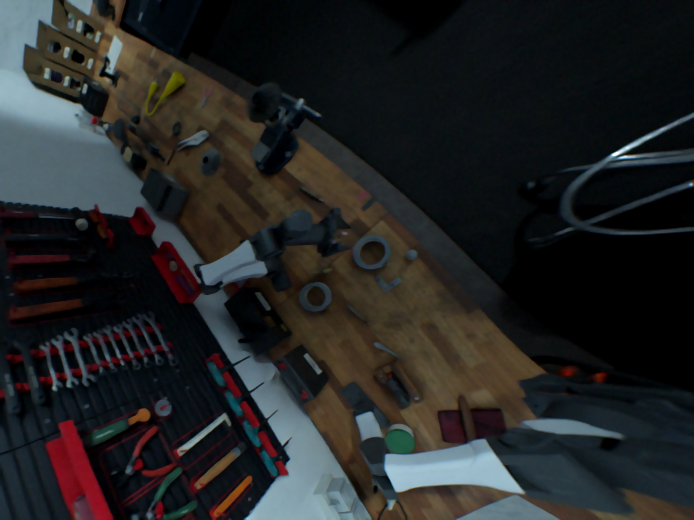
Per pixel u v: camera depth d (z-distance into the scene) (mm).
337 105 1239
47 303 602
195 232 1271
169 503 497
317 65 1252
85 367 567
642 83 664
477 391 536
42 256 679
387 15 974
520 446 273
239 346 1019
